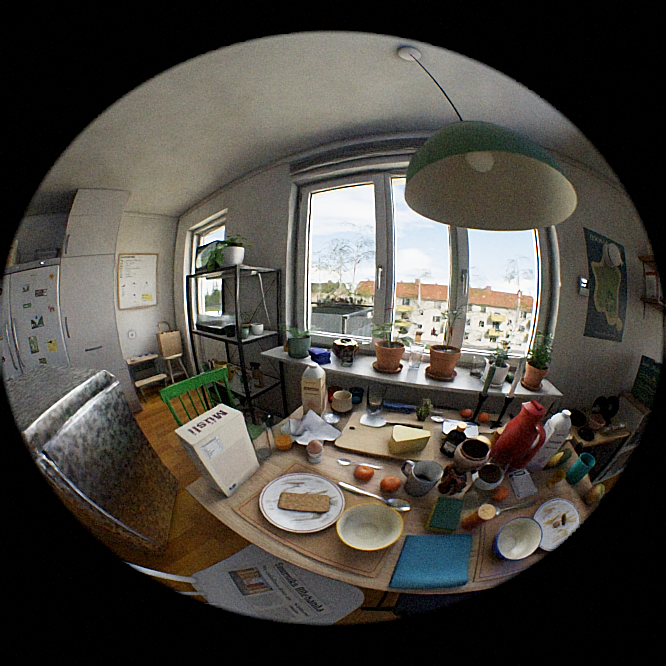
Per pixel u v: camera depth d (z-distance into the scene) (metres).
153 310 1.885
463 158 0.253
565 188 0.092
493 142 0.089
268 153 0.971
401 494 0.347
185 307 2.021
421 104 0.384
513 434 0.330
